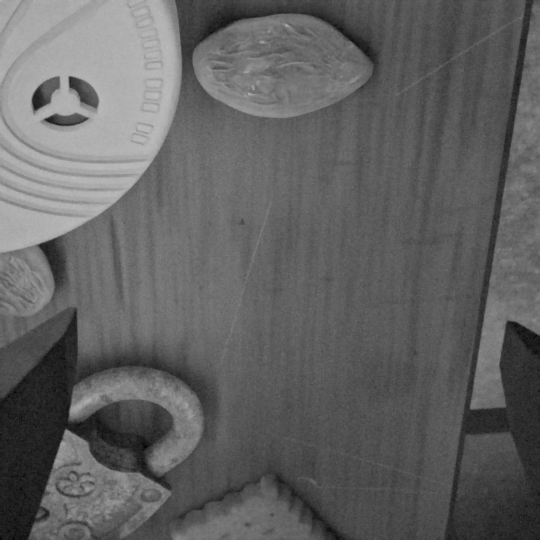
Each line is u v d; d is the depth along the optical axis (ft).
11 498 0.646
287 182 1.200
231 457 1.419
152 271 1.247
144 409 1.360
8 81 0.967
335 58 1.093
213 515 1.446
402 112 1.167
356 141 1.181
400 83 1.148
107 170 1.029
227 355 1.326
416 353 1.354
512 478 5.349
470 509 5.441
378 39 1.118
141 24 0.950
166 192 1.192
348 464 1.448
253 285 1.272
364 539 1.532
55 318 0.744
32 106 0.985
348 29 1.108
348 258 1.264
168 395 1.292
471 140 1.194
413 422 1.418
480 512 5.460
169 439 1.344
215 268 1.253
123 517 1.383
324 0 1.089
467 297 1.313
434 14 1.109
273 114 1.121
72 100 0.981
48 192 1.031
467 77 1.152
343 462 1.445
